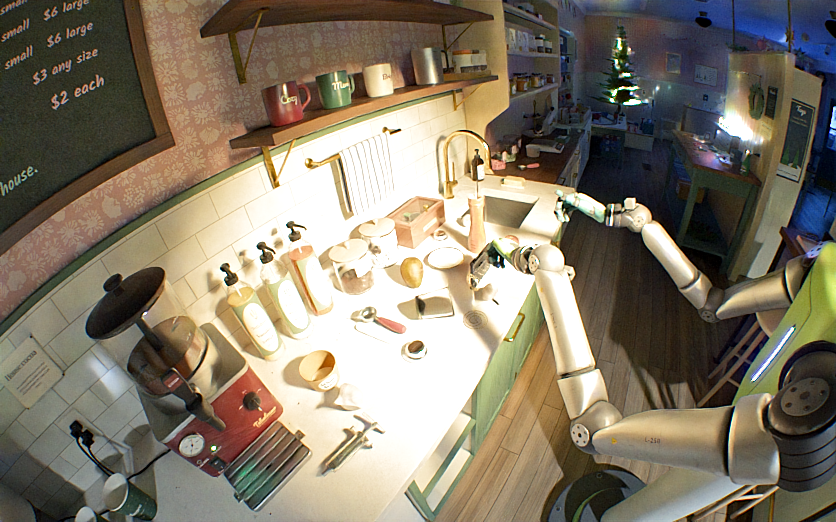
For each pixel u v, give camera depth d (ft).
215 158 2.090
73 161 1.151
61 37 0.766
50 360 1.130
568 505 3.126
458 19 3.517
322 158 2.934
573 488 3.309
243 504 1.443
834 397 0.298
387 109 3.459
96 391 1.455
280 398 2.160
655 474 3.156
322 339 2.652
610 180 11.783
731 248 5.673
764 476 0.438
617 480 3.201
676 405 3.941
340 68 2.821
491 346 2.360
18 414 0.825
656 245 2.101
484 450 4.226
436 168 4.706
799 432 0.360
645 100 16.715
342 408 2.059
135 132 1.473
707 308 1.889
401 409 2.011
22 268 0.959
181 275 2.025
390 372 2.286
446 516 3.449
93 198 1.362
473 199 3.069
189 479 1.544
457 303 2.820
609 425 1.296
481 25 4.006
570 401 1.503
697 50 12.357
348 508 1.455
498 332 2.466
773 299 1.249
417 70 3.256
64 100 0.967
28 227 0.938
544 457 3.932
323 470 1.669
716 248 6.202
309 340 2.657
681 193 8.559
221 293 2.361
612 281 6.831
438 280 3.132
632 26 14.311
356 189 3.093
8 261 0.857
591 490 3.207
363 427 1.920
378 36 3.078
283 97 1.886
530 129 8.240
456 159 5.157
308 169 2.833
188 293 2.100
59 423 1.130
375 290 3.131
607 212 2.295
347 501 1.493
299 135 1.899
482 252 2.919
